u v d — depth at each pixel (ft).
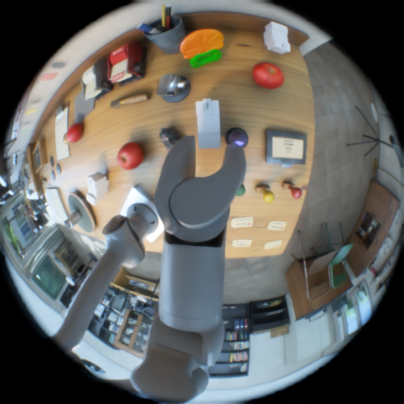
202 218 0.335
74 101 0.658
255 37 0.358
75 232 6.501
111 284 5.602
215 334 0.228
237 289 6.481
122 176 1.037
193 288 0.283
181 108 0.753
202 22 0.274
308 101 0.564
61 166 1.069
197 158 0.908
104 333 4.192
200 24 0.300
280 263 5.071
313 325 3.262
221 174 0.392
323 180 3.102
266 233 1.142
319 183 3.179
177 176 0.389
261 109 0.690
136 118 0.799
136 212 1.036
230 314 7.499
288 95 0.591
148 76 0.630
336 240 4.192
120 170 1.012
